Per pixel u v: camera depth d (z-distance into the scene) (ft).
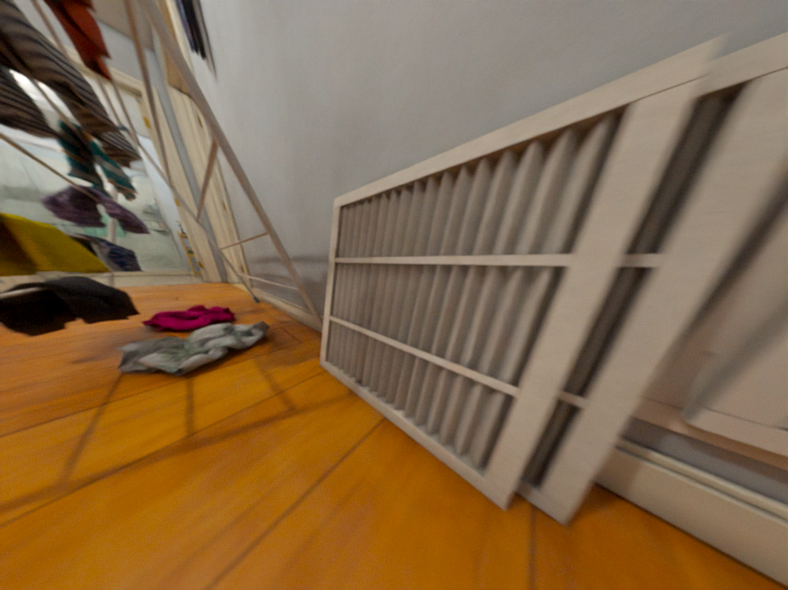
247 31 1.462
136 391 1.055
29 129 0.906
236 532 0.515
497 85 0.582
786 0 0.315
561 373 0.459
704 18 0.360
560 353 0.458
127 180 1.646
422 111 0.752
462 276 0.651
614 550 0.498
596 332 0.473
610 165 0.386
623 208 0.379
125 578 0.437
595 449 0.482
